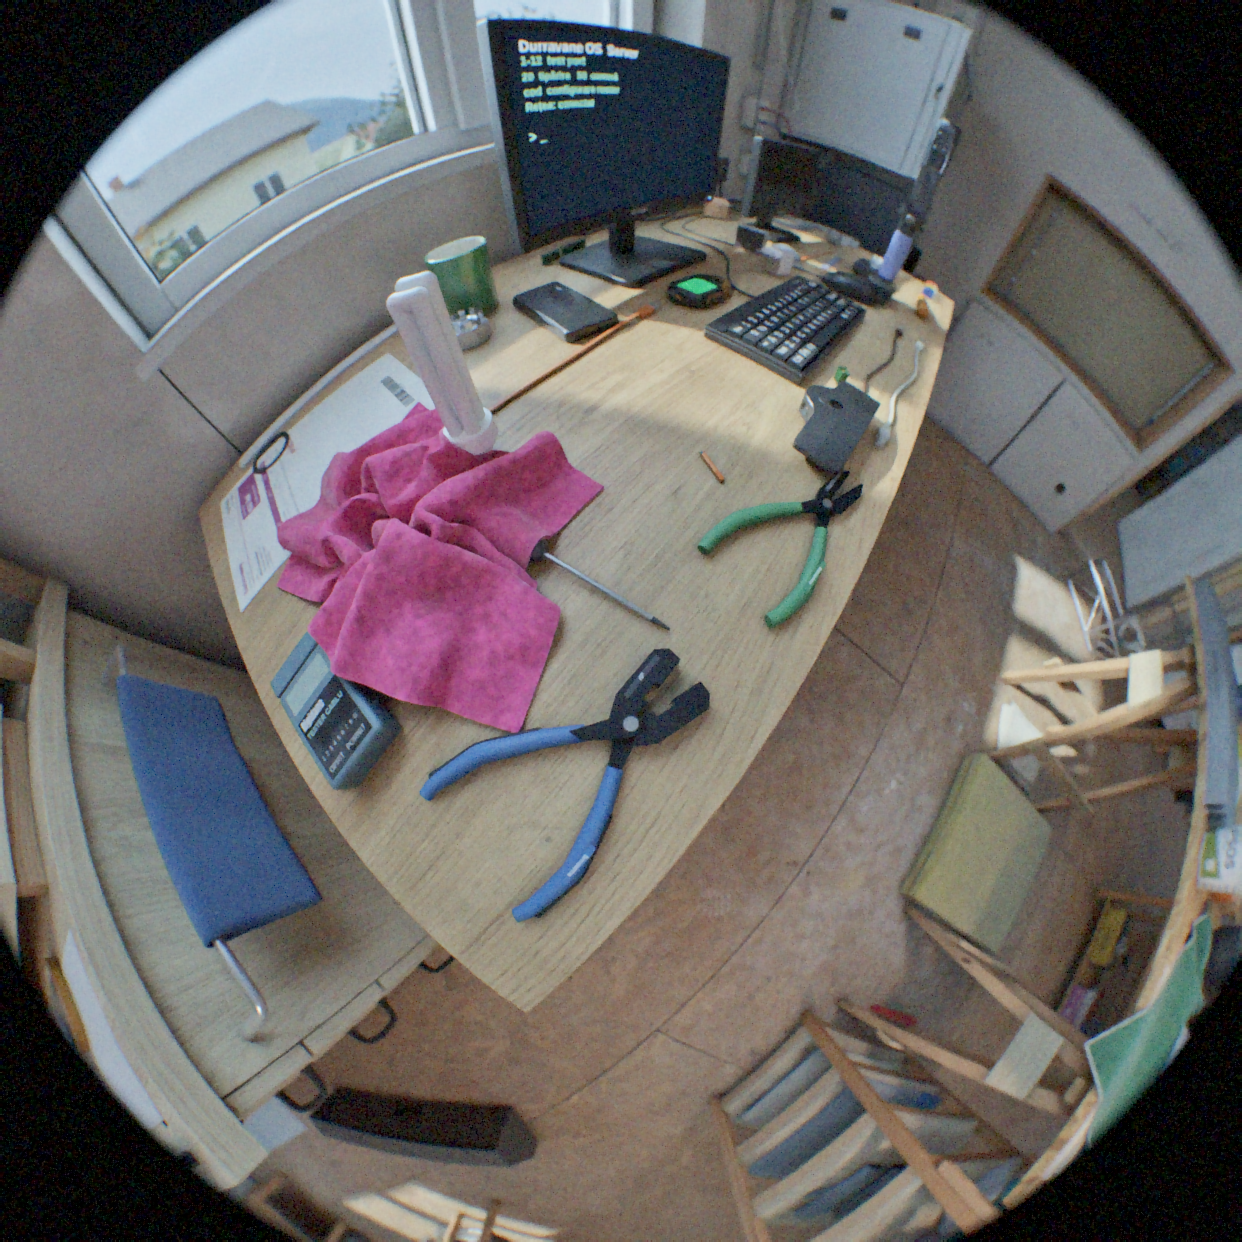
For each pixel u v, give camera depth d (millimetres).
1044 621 1046
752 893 798
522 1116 505
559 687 233
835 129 410
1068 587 1108
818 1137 294
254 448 312
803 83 320
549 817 207
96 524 158
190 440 243
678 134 264
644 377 327
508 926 183
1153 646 861
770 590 256
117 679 157
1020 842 689
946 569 1109
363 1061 520
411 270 356
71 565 135
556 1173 386
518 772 216
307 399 334
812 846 834
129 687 166
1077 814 761
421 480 247
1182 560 645
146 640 268
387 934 319
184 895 110
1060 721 903
